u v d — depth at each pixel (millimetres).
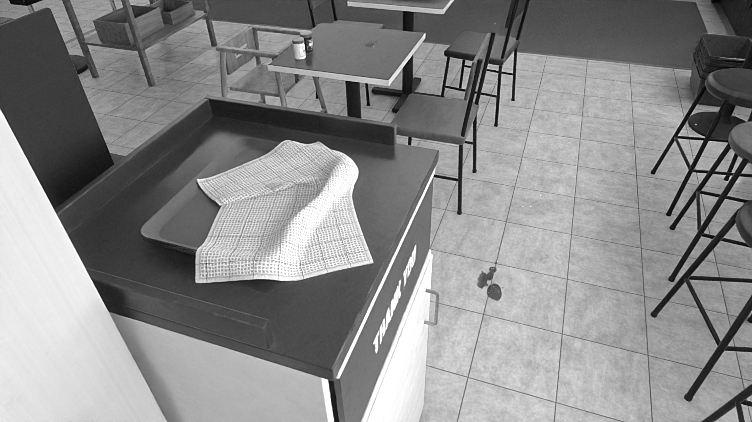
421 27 4858
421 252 1207
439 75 4027
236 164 1100
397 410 1292
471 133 3321
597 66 4081
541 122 3409
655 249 2438
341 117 1174
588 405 1826
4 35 948
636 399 1839
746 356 1967
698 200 2296
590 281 2289
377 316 915
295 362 733
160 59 4430
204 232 928
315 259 880
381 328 961
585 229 2562
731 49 3609
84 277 738
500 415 1805
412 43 2574
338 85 3933
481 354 2005
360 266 868
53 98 1066
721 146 3123
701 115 3369
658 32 4599
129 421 892
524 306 2187
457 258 2425
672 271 2324
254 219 948
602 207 2695
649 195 2764
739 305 2161
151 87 3992
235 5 5539
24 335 663
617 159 3042
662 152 3089
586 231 2551
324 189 966
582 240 2500
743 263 2351
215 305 743
